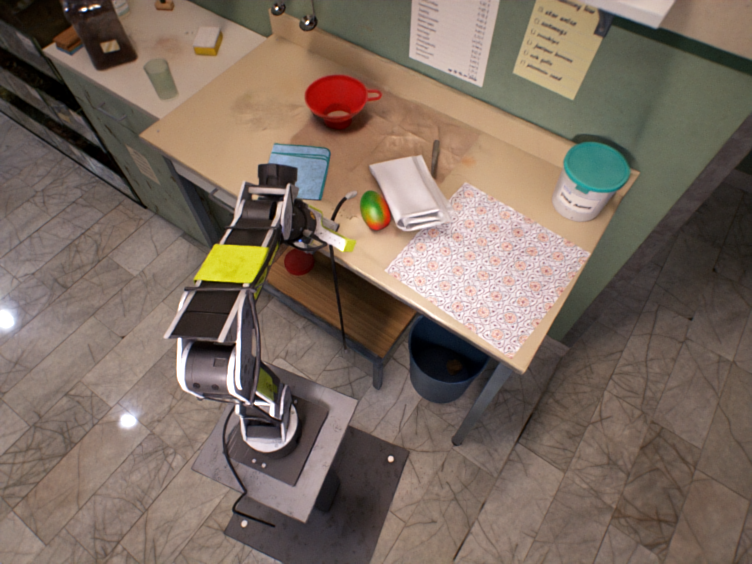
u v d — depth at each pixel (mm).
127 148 1702
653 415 1752
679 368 1841
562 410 1759
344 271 1735
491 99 1199
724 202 2247
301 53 1422
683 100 938
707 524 1575
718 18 813
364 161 1204
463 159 1214
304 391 938
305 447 871
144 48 1493
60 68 1522
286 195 703
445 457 1676
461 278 1039
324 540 1534
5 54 2055
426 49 1204
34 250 2096
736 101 886
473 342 974
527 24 1010
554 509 1595
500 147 1235
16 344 1877
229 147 1231
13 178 2299
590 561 1522
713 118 930
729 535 1560
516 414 1751
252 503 1586
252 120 1280
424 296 1017
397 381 1810
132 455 1673
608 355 1866
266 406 764
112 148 1806
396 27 1210
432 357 1854
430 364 1840
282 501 840
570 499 1611
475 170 1196
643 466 1664
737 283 2030
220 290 549
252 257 598
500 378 1085
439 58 1200
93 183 2286
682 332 1916
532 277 1042
